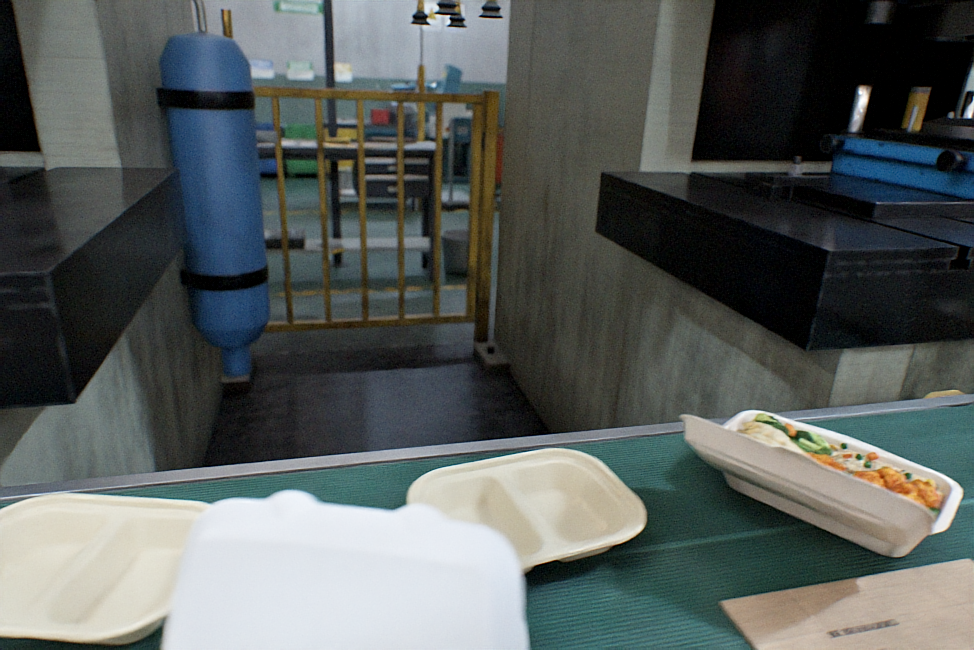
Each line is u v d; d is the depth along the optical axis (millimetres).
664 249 1409
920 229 1136
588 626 588
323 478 783
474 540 409
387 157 3975
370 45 8190
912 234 1092
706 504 767
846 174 1569
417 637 387
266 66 7980
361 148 2871
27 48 1320
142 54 1677
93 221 935
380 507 736
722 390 1434
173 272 1908
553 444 889
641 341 1783
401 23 8190
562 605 610
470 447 870
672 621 597
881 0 1448
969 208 1263
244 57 1853
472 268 3191
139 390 1487
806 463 601
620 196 1596
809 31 2099
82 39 1337
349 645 390
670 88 1685
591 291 2089
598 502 733
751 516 749
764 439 766
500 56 8625
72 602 565
